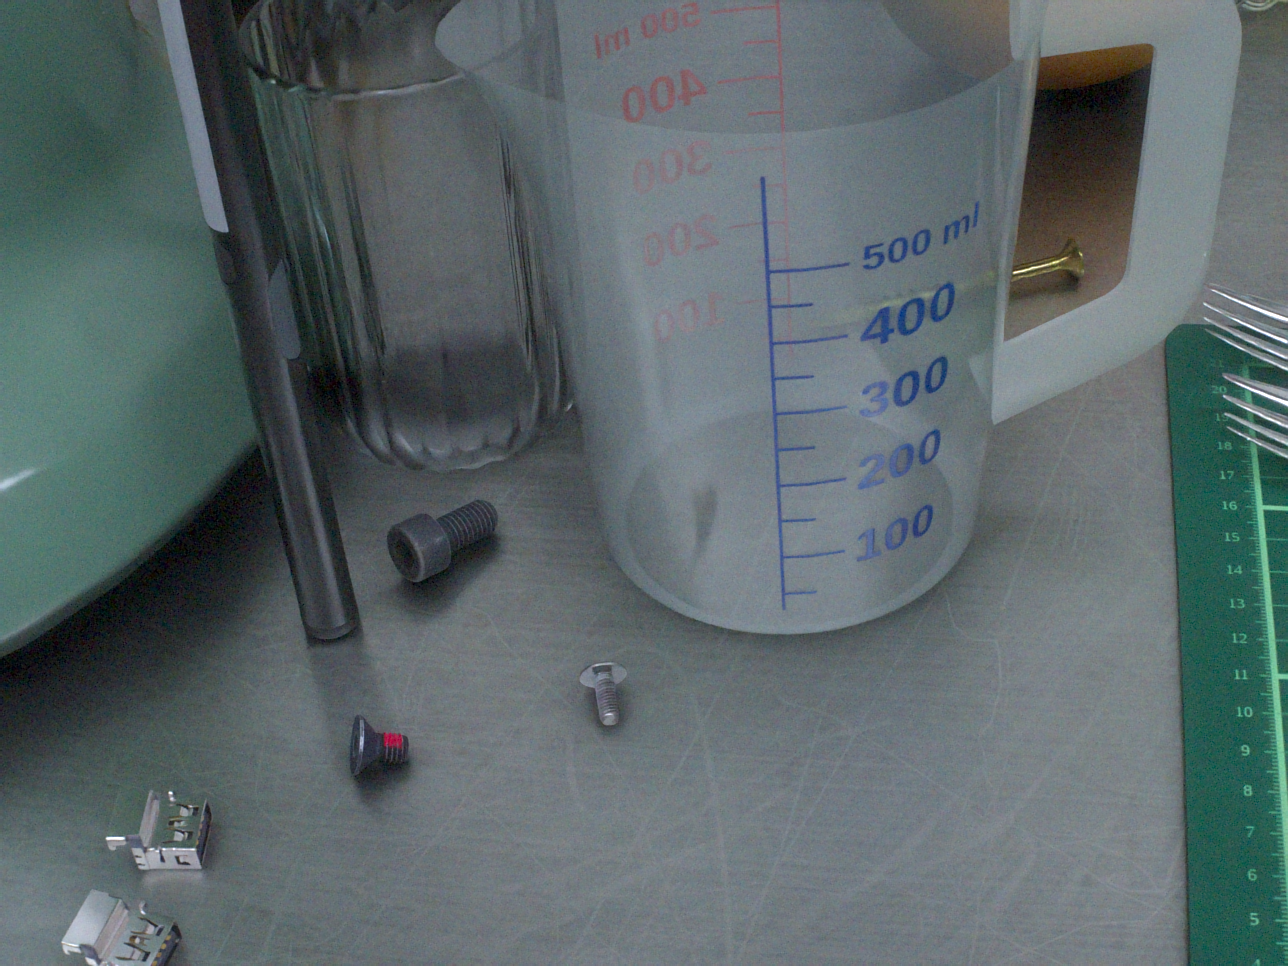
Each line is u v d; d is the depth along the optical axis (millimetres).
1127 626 409
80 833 385
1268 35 593
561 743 396
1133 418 459
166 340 426
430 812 384
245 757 398
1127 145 549
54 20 408
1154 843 366
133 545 415
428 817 383
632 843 375
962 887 362
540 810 383
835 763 387
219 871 376
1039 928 353
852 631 414
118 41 441
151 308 426
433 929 363
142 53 465
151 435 419
